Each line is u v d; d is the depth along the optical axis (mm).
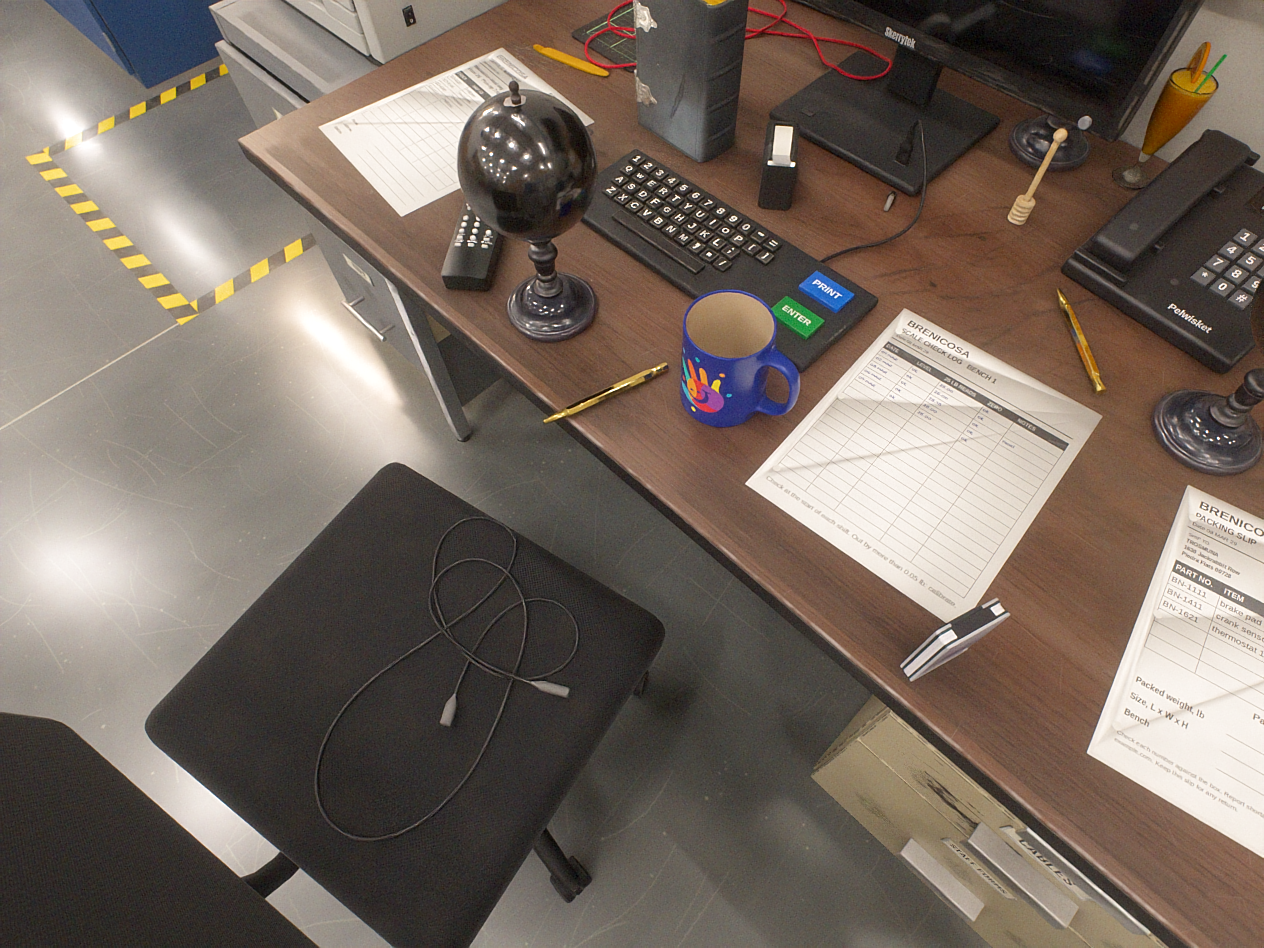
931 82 881
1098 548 625
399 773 806
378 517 964
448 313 767
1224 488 652
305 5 1079
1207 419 653
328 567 930
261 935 567
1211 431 649
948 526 636
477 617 894
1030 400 701
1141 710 556
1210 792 527
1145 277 743
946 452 673
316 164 890
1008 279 781
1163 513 640
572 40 1015
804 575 616
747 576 624
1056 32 703
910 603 602
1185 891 498
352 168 886
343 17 1017
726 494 656
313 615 898
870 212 835
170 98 2216
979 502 647
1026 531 634
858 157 866
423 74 980
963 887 923
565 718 833
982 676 572
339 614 898
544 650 873
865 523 638
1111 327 746
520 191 575
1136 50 667
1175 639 583
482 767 808
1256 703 557
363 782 802
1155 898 496
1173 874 503
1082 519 639
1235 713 554
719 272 775
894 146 874
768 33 1016
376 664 867
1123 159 875
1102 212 830
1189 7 621
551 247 695
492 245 786
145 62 2195
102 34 2102
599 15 1046
